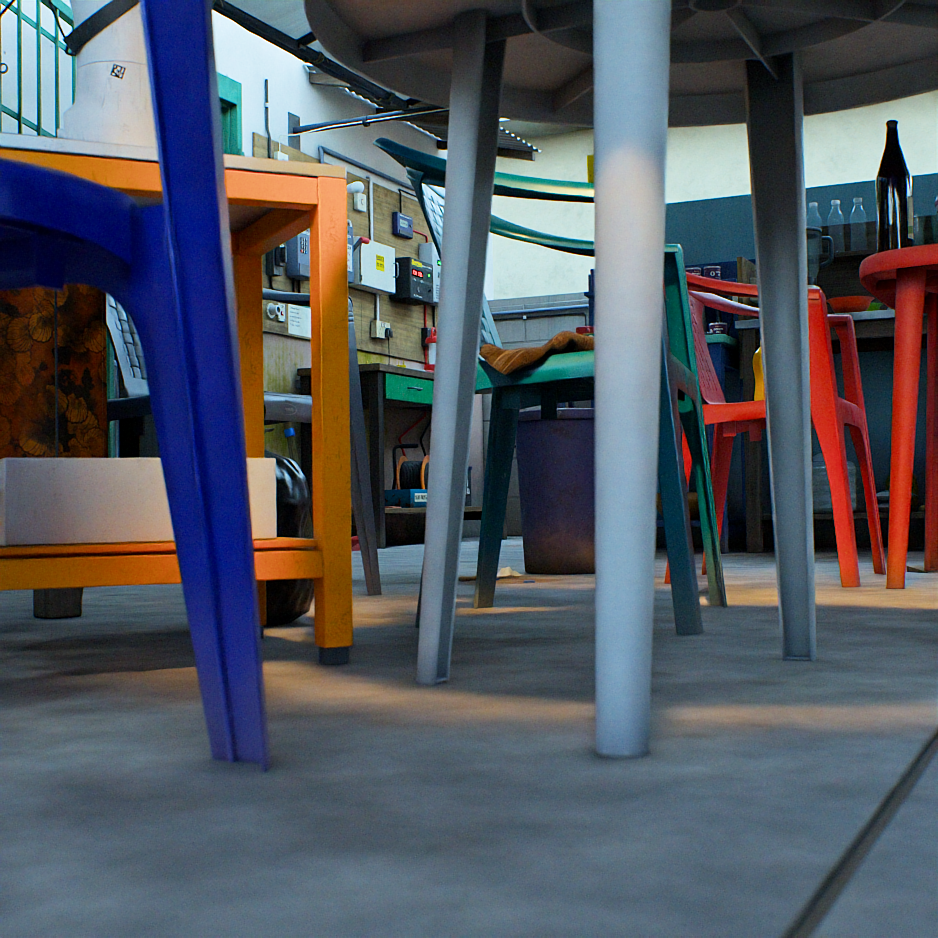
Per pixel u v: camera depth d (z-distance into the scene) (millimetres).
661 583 3184
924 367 5283
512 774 952
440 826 801
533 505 3702
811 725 1139
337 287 1651
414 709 1265
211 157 929
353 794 894
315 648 1832
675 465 1956
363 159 7102
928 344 3413
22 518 1551
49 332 2404
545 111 1708
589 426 3662
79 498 1579
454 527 1470
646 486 1033
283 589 2167
